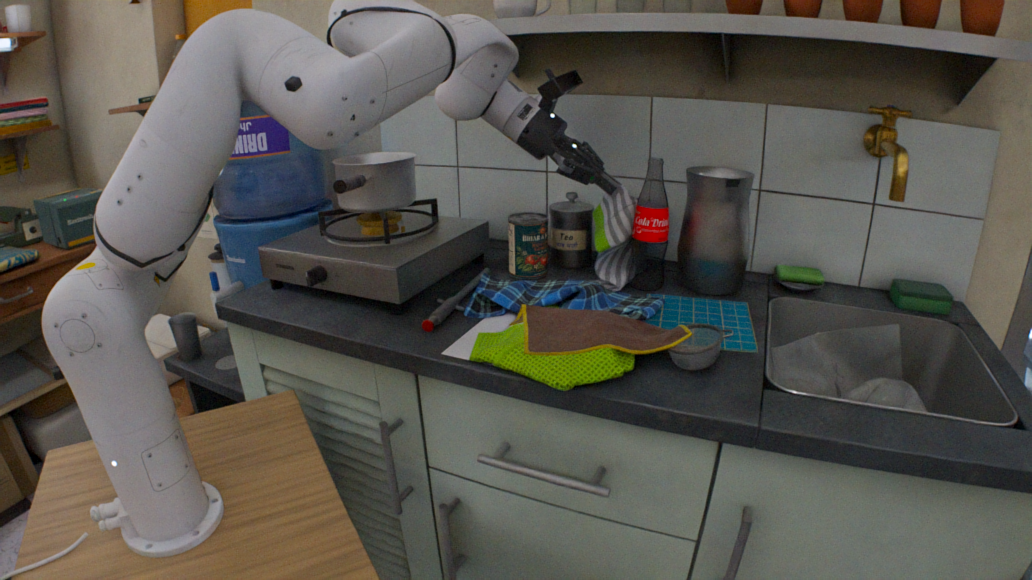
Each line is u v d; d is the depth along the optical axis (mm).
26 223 1527
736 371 630
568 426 644
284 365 844
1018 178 701
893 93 754
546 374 611
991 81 676
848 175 825
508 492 728
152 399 476
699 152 923
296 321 784
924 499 483
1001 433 468
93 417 442
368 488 876
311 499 601
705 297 847
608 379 625
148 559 490
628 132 965
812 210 871
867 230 840
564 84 770
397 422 755
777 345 858
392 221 920
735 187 789
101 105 1677
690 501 608
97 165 1811
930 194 773
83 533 510
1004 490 440
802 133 836
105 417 443
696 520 614
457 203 1167
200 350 1159
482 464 727
